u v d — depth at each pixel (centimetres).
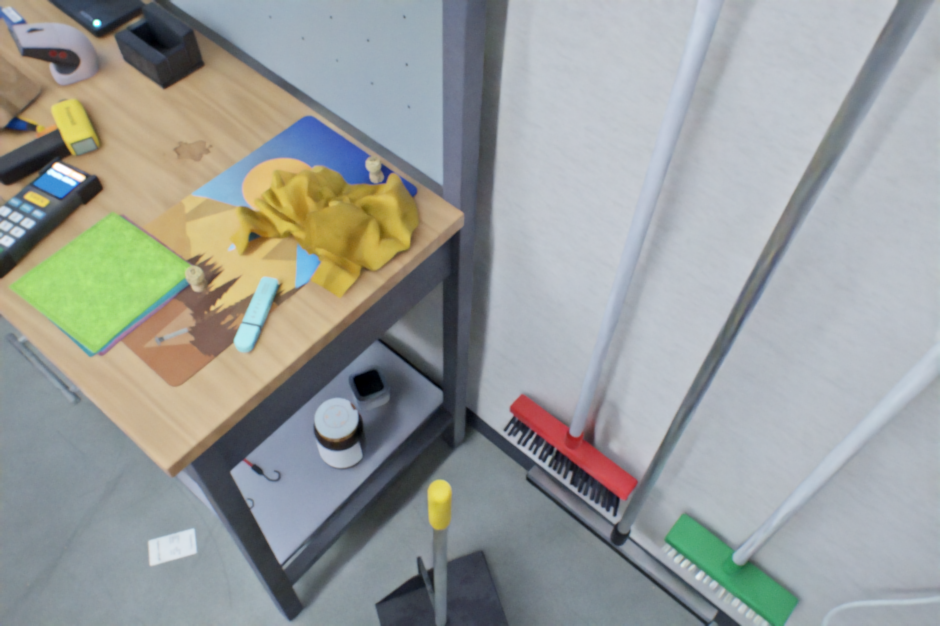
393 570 183.8
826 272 95.6
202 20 147.6
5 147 130.0
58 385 118.4
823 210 90.3
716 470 139.5
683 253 110.0
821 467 110.0
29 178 126.5
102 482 193.9
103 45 144.2
